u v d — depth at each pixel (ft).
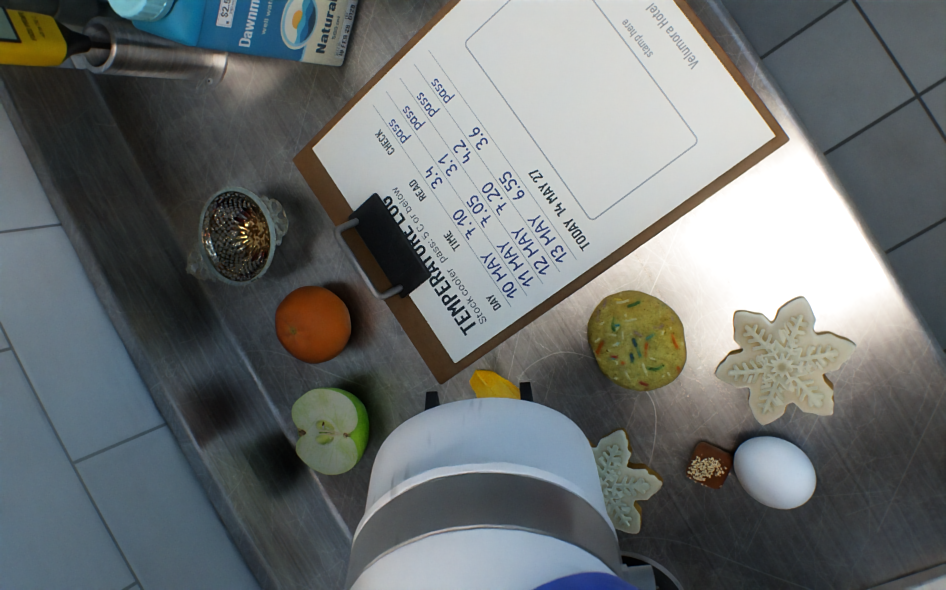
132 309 2.036
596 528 0.627
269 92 2.050
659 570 1.786
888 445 1.526
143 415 1.986
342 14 1.836
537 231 1.768
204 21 1.461
